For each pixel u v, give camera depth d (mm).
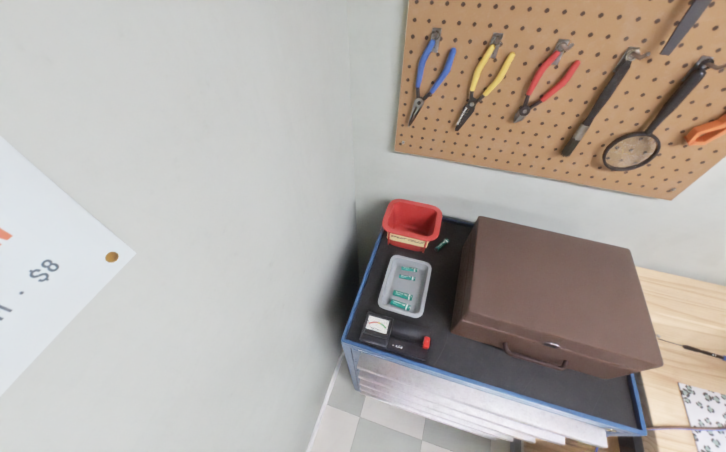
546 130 527
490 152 602
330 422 1261
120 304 221
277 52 336
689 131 449
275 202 422
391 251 756
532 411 540
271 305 494
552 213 701
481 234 603
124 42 178
